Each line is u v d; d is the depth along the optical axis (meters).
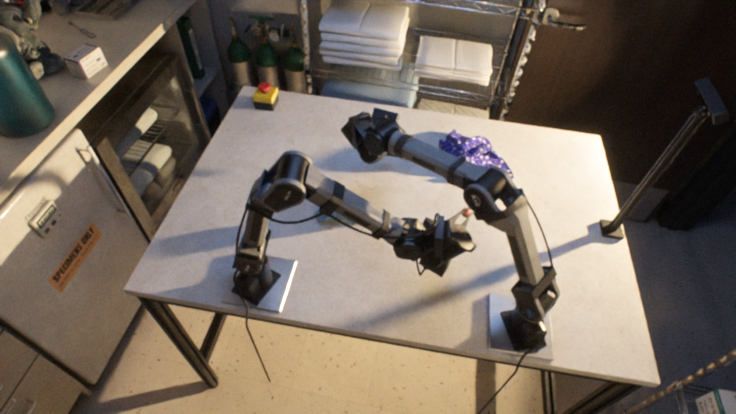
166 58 1.815
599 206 1.308
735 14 1.467
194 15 2.012
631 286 1.136
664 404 1.718
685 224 2.250
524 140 1.483
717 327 1.939
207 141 2.241
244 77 2.072
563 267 1.165
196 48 2.055
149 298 1.084
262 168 1.348
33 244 1.245
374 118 1.013
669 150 1.003
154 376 1.707
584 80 1.769
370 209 0.847
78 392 1.544
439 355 1.811
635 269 2.120
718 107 0.861
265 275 1.037
